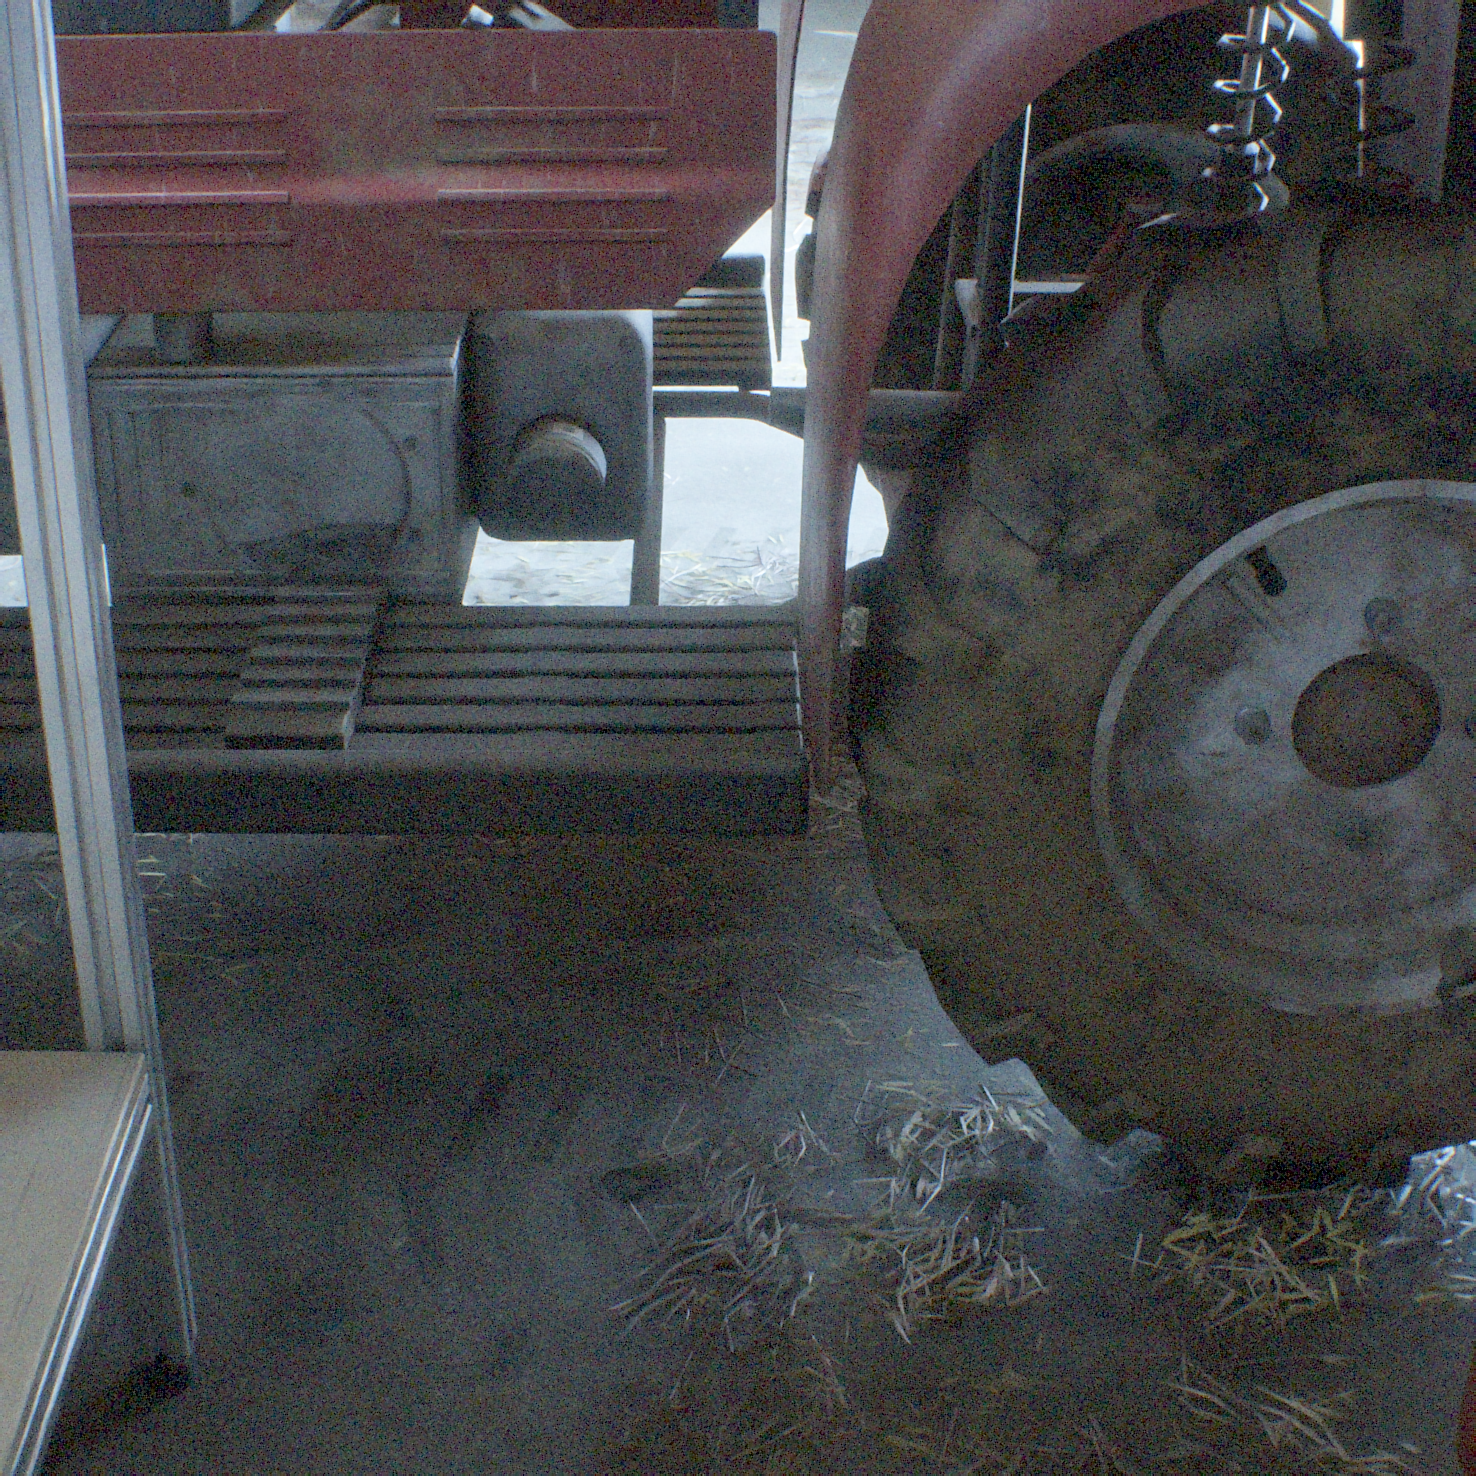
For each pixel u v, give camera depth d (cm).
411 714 145.2
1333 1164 150.7
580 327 162.8
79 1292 107.6
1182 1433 129.1
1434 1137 144.9
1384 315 122.7
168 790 134.1
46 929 176.3
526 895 181.3
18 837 188.9
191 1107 156.4
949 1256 142.6
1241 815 142.1
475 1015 166.5
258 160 145.1
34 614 111.2
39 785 133.9
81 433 109.4
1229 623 136.8
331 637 150.7
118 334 162.7
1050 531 126.8
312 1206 147.1
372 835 189.1
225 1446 128.0
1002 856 135.5
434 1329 136.9
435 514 160.6
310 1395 131.8
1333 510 128.5
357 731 144.3
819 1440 128.9
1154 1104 142.7
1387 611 134.9
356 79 143.3
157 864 185.2
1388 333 122.8
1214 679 138.3
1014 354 136.8
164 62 142.7
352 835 189.5
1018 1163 151.3
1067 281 188.1
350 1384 132.6
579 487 159.4
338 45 142.4
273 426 157.4
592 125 144.6
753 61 142.9
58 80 143.1
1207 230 131.0
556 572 237.5
